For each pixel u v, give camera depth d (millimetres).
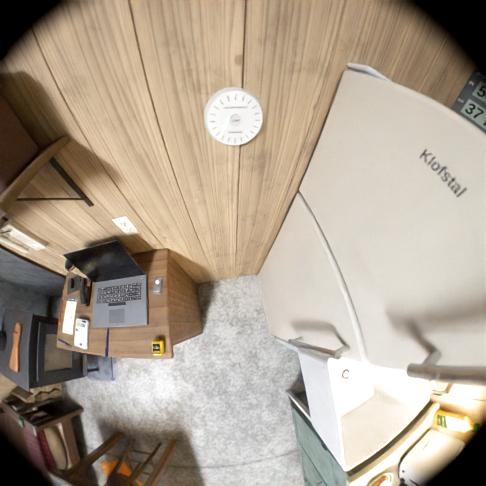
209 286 1365
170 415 768
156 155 306
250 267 1215
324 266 380
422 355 102
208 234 674
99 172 286
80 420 521
